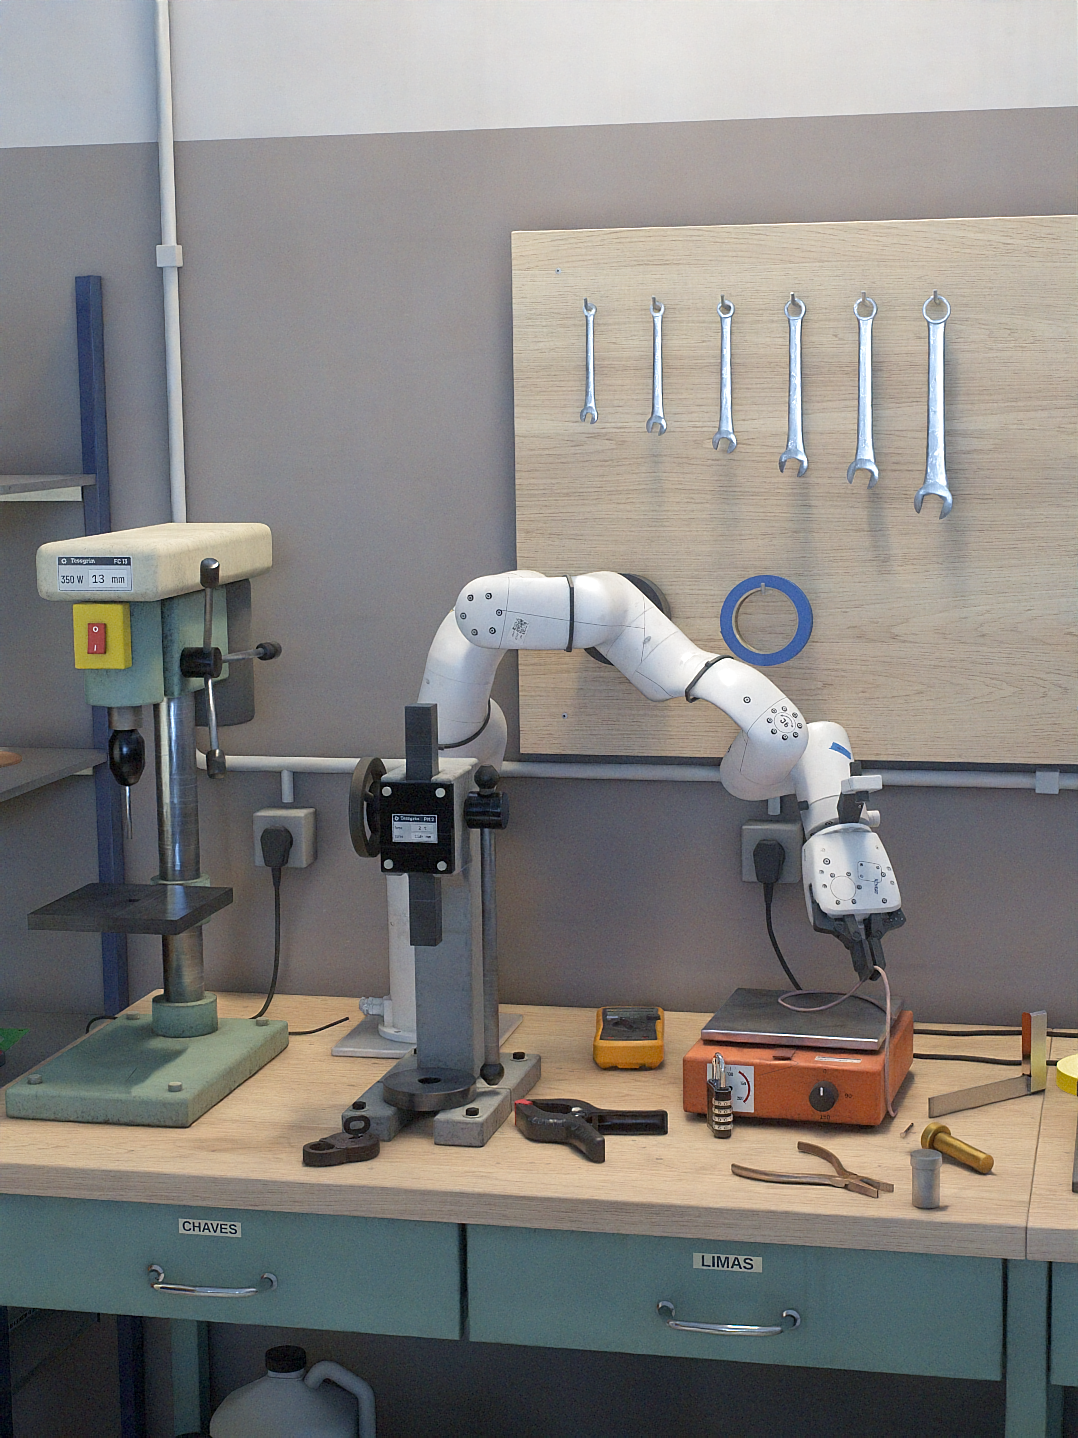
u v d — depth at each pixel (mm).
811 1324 2537
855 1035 2788
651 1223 2530
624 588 2953
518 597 2921
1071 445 3028
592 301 3138
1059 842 3133
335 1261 2649
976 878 3163
